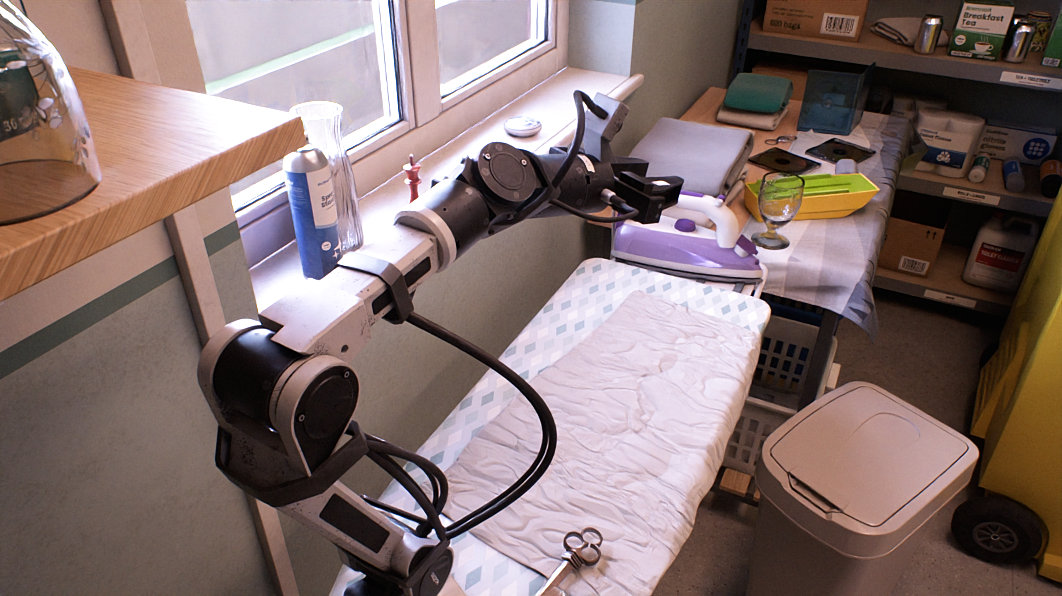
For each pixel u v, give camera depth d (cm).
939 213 296.1
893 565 154.6
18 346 62.8
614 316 130.3
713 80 257.7
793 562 150.3
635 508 95.9
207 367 51.2
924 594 190.7
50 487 68.9
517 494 66.3
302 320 51.4
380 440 56.2
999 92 275.6
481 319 141.7
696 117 223.9
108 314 69.6
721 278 144.2
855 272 152.8
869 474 141.4
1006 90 274.3
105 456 73.4
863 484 139.7
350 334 52.9
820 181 174.3
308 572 111.0
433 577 71.3
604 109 70.9
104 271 68.1
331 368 49.6
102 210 37.8
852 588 144.2
